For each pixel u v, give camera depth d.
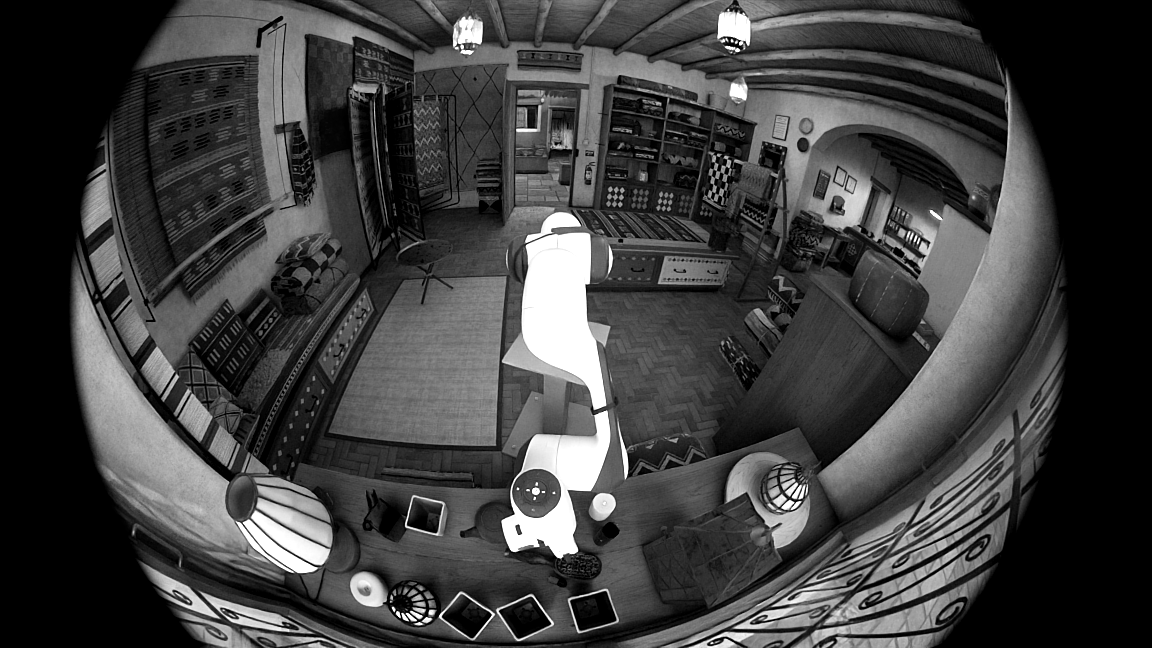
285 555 0.205
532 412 1.603
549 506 0.321
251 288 1.123
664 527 0.487
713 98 3.681
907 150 1.916
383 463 1.204
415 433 1.391
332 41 1.208
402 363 1.798
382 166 2.372
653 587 0.456
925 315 0.666
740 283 3.151
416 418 1.471
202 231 0.612
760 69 2.461
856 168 3.295
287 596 0.207
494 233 3.764
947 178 1.413
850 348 0.672
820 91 2.077
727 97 3.916
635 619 0.388
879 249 3.302
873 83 1.055
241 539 0.193
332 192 2.015
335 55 1.333
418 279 2.699
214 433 0.256
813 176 3.128
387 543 0.474
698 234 3.027
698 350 2.143
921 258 3.190
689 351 2.127
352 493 0.555
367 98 2.002
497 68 3.365
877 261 0.575
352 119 1.536
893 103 1.116
